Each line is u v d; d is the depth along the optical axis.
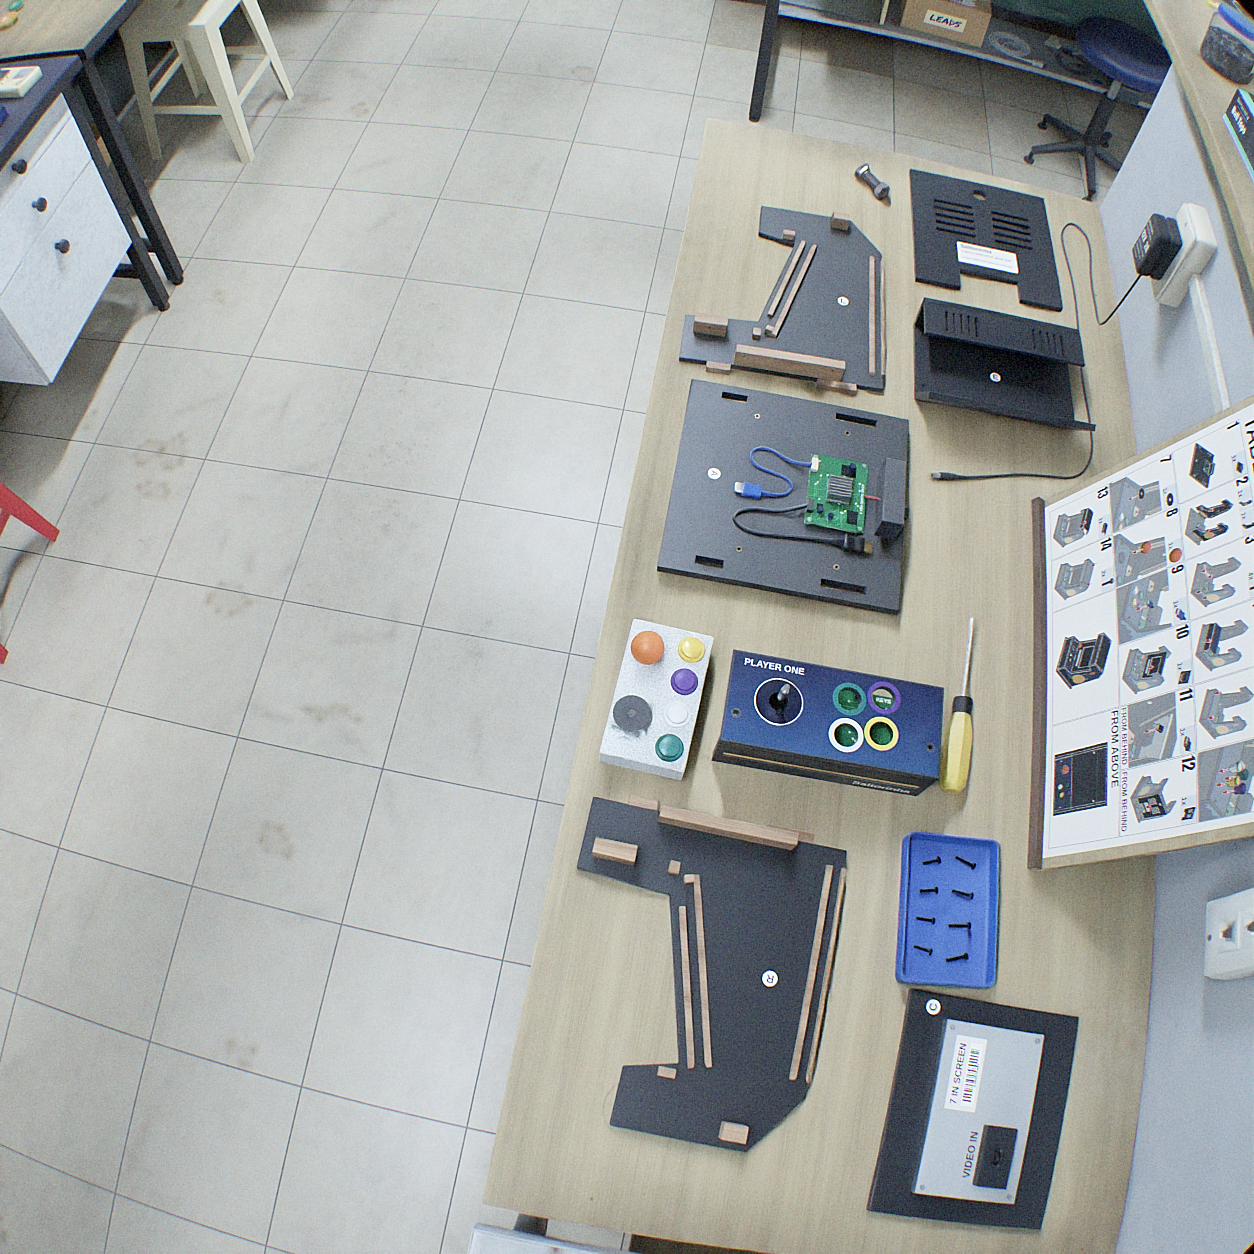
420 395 2.122
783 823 0.945
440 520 1.993
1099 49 2.094
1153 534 0.908
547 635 1.894
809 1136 0.825
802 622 1.033
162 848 1.706
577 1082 0.844
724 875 0.915
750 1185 0.806
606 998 0.875
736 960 0.883
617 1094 0.832
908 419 1.146
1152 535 0.909
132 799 1.741
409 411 2.104
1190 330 1.024
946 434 1.139
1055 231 1.300
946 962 0.887
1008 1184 0.783
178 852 1.704
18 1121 1.483
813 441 1.104
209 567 1.942
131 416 2.097
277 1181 1.476
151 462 2.045
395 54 2.658
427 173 2.424
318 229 2.337
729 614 1.036
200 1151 1.489
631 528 1.076
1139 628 0.890
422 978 1.629
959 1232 0.783
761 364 1.151
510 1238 0.785
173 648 1.868
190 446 2.063
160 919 1.653
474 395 2.123
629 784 0.959
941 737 0.912
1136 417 1.162
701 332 1.178
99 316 2.223
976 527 1.087
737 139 1.351
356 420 2.093
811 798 0.956
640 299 2.247
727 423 1.112
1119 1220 0.778
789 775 0.965
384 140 2.483
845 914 0.909
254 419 2.093
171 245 2.163
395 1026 1.594
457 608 1.914
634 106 2.554
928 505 1.097
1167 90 1.086
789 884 0.912
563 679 1.858
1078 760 0.909
